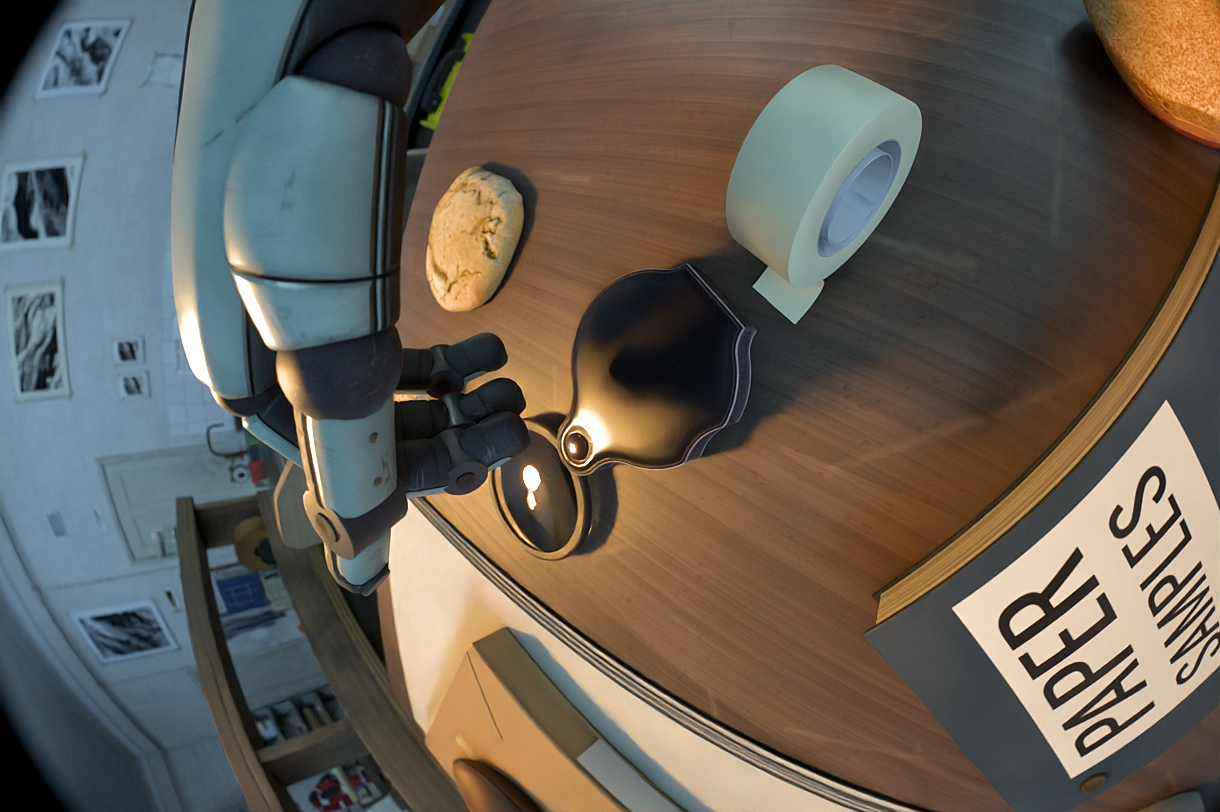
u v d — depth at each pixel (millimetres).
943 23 76
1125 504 52
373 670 509
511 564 212
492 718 190
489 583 214
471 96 213
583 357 150
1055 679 58
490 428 112
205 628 377
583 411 152
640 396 137
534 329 185
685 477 147
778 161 69
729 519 139
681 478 148
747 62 118
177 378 1600
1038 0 50
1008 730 64
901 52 87
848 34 96
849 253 105
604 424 147
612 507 167
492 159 199
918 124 70
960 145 85
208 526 607
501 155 195
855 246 104
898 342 105
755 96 118
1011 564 70
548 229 177
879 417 109
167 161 1033
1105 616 52
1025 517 69
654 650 162
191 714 1764
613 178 155
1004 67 69
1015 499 81
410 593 290
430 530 249
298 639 2979
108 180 721
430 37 1579
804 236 77
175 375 1581
